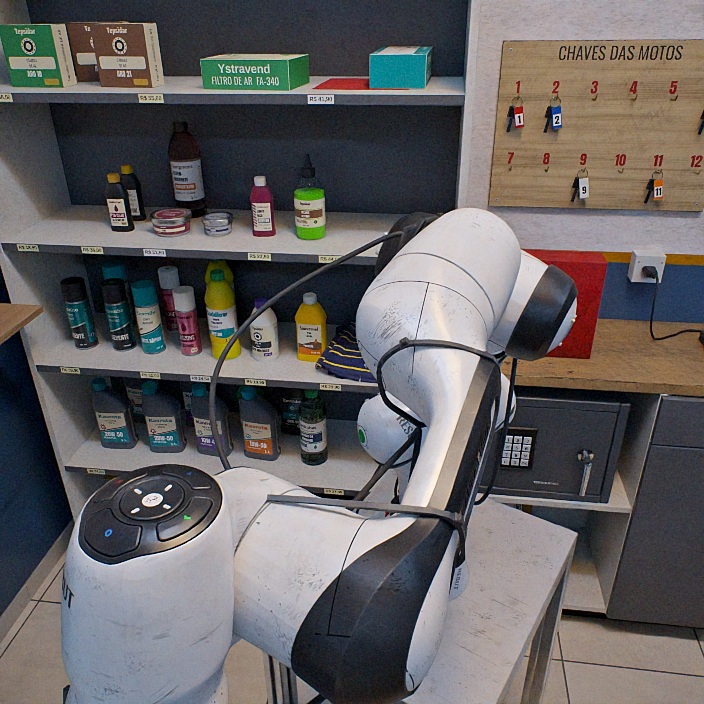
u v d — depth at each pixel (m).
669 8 1.470
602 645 1.912
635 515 1.704
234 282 1.947
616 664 1.857
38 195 1.743
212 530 0.315
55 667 1.872
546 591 1.096
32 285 1.739
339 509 0.396
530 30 1.529
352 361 1.706
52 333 1.842
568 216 1.723
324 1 1.554
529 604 1.073
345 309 1.938
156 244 1.580
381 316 0.501
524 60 1.547
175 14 1.614
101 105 1.749
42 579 2.138
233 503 0.357
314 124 1.694
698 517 1.679
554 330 0.635
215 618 0.324
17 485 1.990
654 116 1.565
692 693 1.778
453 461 0.408
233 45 1.630
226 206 1.836
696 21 1.475
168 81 1.578
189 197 1.725
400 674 0.335
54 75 1.482
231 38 1.623
